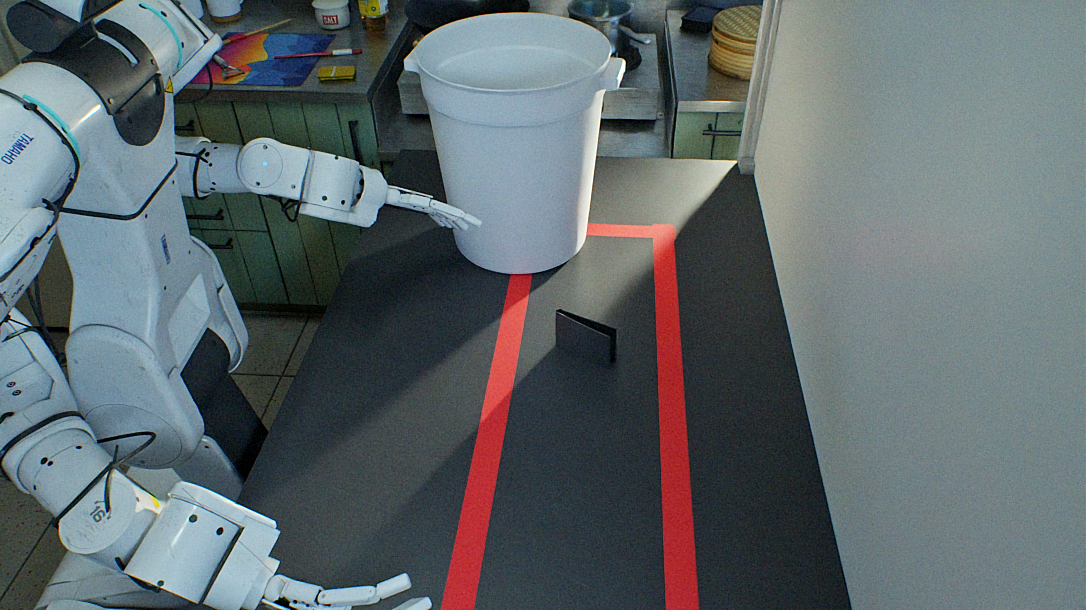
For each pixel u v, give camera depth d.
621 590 0.942
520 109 1.172
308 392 1.197
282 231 2.244
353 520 1.021
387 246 1.487
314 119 2.008
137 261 0.925
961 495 0.659
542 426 1.140
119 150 0.832
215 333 1.151
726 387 1.197
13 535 1.918
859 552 0.903
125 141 0.841
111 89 0.806
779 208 1.409
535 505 1.036
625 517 1.020
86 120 0.771
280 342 2.439
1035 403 0.554
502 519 1.020
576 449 1.107
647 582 0.949
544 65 1.431
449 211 1.232
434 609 0.926
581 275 1.413
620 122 2.137
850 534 0.937
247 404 1.227
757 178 1.633
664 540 0.993
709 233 1.510
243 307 2.533
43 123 0.722
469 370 1.230
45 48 0.762
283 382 2.305
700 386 1.199
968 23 0.689
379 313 1.338
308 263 2.316
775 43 1.516
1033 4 0.583
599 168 1.702
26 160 0.709
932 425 0.722
